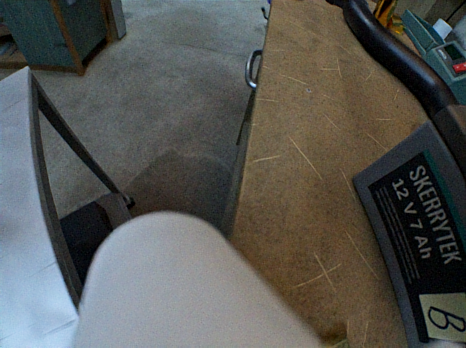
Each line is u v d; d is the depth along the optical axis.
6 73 1.242
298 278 0.124
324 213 0.144
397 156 0.114
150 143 1.140
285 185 0.149
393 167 0.118
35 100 0.278
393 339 0.110
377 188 0.134
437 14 0.378
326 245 0.135
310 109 0.185
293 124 0.174
